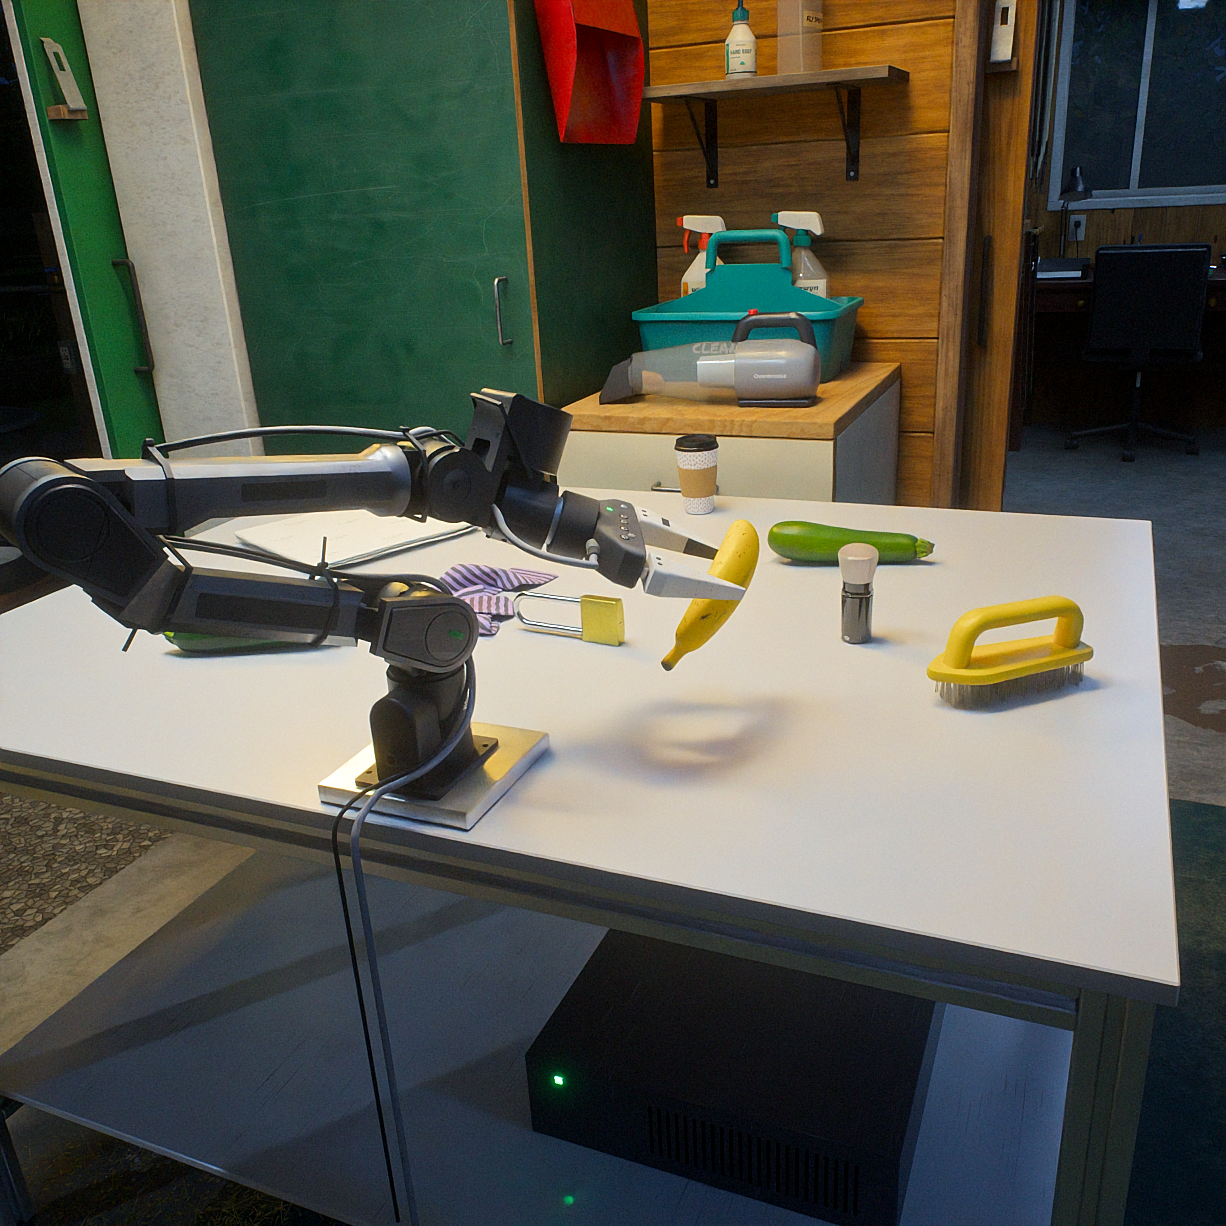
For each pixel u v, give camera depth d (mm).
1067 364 5417
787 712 1017
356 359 2025
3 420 4061
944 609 1233
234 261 2057
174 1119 1317
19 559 3052
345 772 922
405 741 870
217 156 1991
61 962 1977
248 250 2036
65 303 3649
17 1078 1393
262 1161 1252
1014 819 832
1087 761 906
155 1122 1314
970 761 916
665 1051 1225
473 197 1822
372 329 1989
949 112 2013
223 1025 1464
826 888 764
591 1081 1204
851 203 2132
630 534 902
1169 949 687
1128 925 711
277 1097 1341
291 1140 1278
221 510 743
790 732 980
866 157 2092
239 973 1561
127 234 2096
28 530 652
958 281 2104
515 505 895
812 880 774
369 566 1485
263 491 758
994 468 2349
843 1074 1180
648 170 2234
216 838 976
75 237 2019
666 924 810
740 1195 1177
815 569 1379
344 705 1082
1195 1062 1622
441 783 886
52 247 3586
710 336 2053
